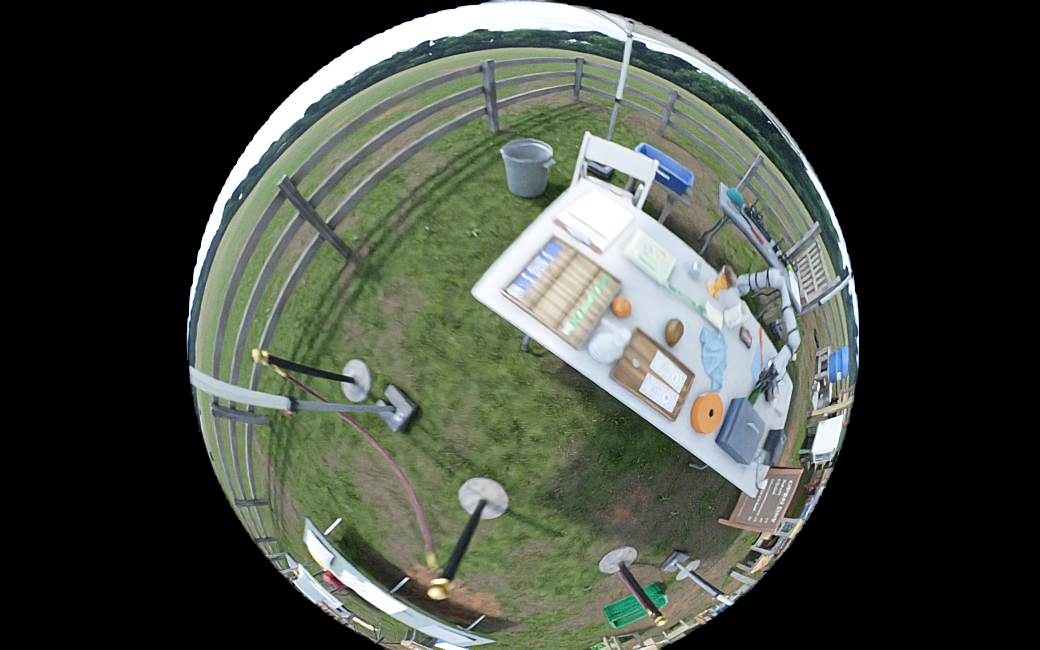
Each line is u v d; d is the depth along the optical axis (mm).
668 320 768
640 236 819
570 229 845
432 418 1409
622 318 771
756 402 674
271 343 1539
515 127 2159
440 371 1478
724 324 763
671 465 1297
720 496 1166
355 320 1570
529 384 1456
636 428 1376
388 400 1432
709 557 926
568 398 1433
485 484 1285
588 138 995
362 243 1747
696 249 1700
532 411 1418
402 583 935
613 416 1400
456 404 1430
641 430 1371
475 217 1744
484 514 1231
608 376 728
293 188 715
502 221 1736
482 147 2031
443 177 1907
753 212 893
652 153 1288
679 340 708
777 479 648
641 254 798
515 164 1438
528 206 1773
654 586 894
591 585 1038
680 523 1150
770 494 632
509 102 1885
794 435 1151
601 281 790
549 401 1431
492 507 1238
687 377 713
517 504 1275
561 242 825
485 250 1673
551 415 1408
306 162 692
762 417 652
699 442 659
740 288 970
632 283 801
